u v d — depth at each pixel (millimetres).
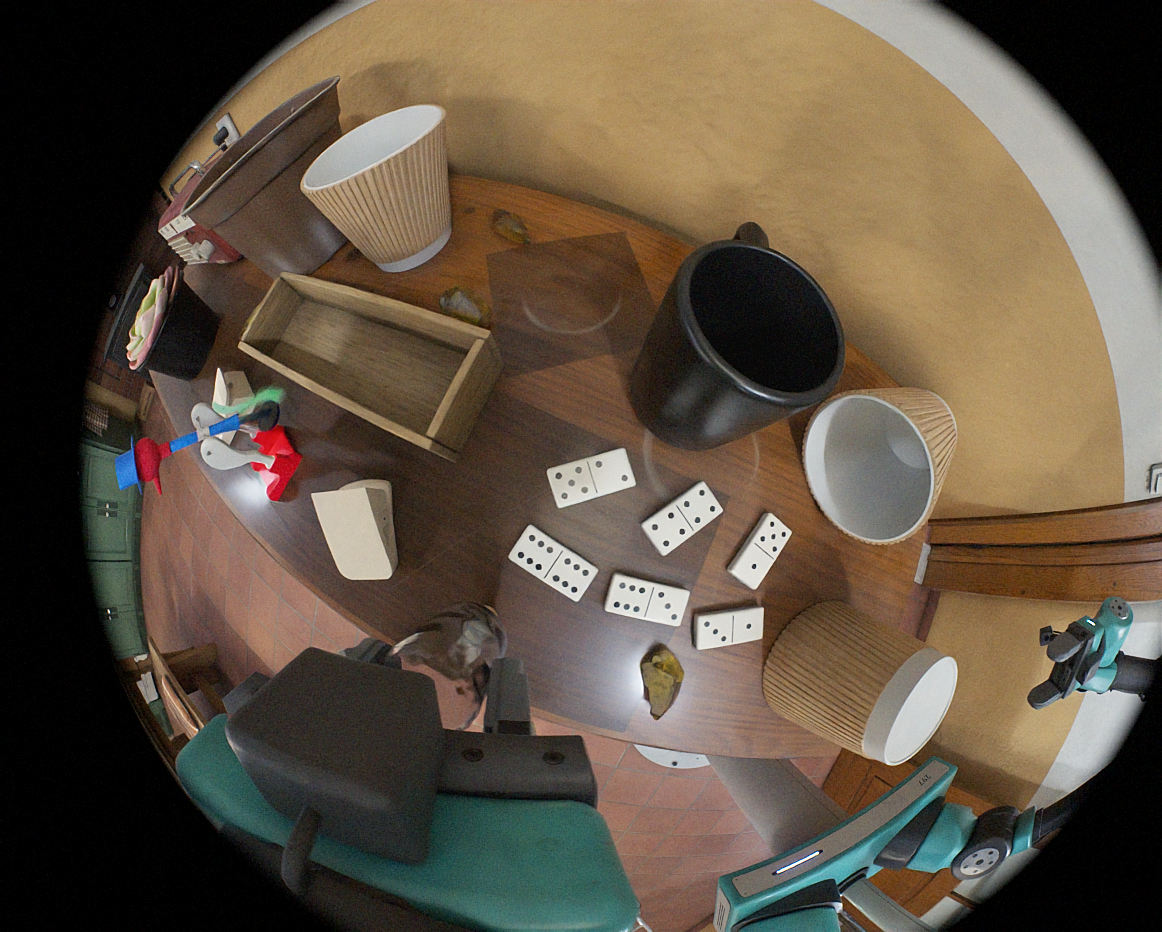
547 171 226
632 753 916
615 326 221
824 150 131
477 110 157
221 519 677
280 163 63
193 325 100
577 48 98
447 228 195
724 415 137
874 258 192
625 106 147
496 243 213
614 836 830
